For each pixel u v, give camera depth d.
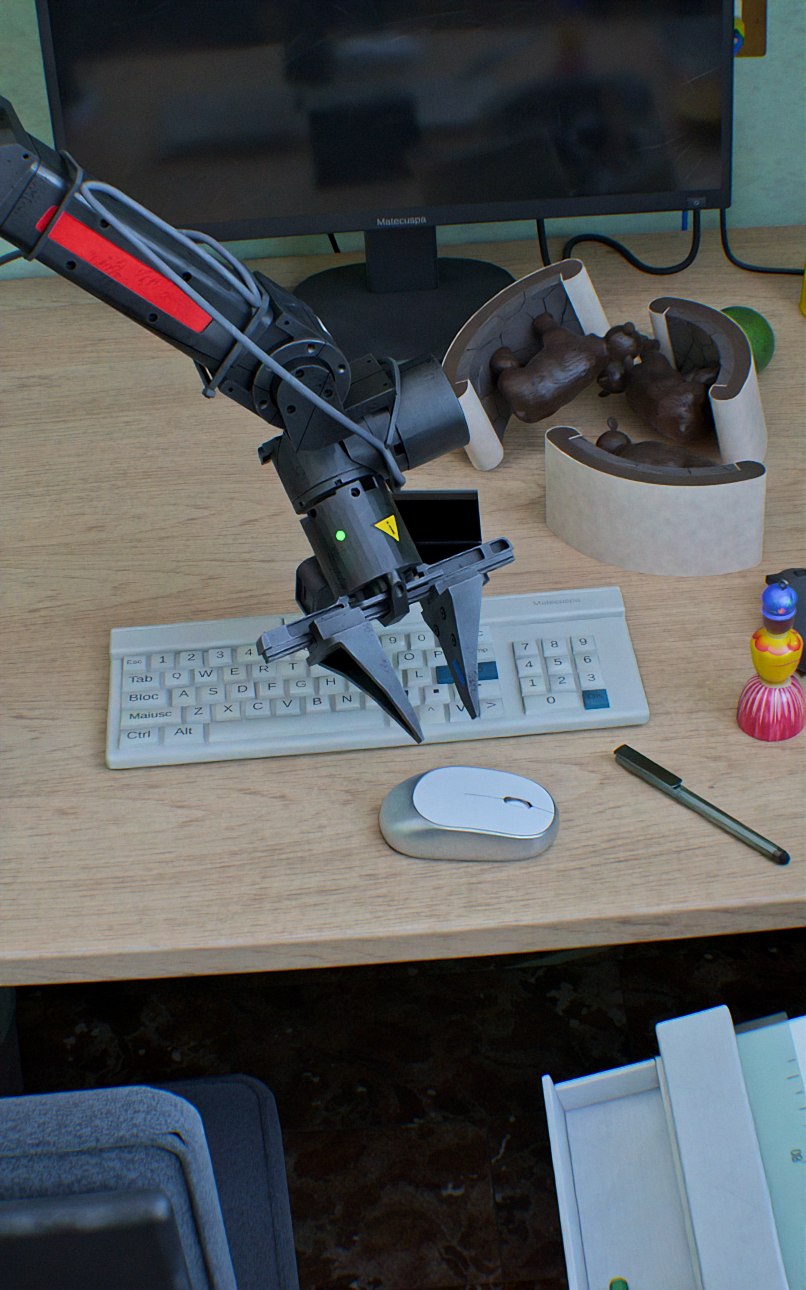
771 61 1.858
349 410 1.277
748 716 1.343
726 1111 0.947
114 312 1.849
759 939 2.211
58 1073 2.116
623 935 1.240
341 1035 2.141
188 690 1.391
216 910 1.251
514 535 1.542
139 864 1.287
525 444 1.639
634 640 1.436
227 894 1.262
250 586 1.511
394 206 1.711
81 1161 0.810
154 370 1.763
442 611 1.303
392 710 1.293
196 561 1.539
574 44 1.633
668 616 1.455
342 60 1.634
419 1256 1.909
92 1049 2.141
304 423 1.254
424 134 1.674
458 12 1.614
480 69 1.643
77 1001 2.197
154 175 1.684
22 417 1.716
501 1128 2.029
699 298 1.811
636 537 1.481
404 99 1.656
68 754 1.374
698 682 1.396
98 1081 2.105
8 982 1.242
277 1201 1.413
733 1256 0.883
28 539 1.575
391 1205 1.960
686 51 1.640
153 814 1.323
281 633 1.278
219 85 1.641
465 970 2.205
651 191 1.712
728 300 1.806
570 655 1.404
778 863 1.254
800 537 1.520
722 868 1.254
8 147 1.093
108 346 1.801
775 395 1.678
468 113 1.665
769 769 1.322
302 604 1.391
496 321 1.599
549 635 1.423
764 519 1.541
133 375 1.759
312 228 1.719
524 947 1.242
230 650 1.423
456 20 1.618
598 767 1.334
